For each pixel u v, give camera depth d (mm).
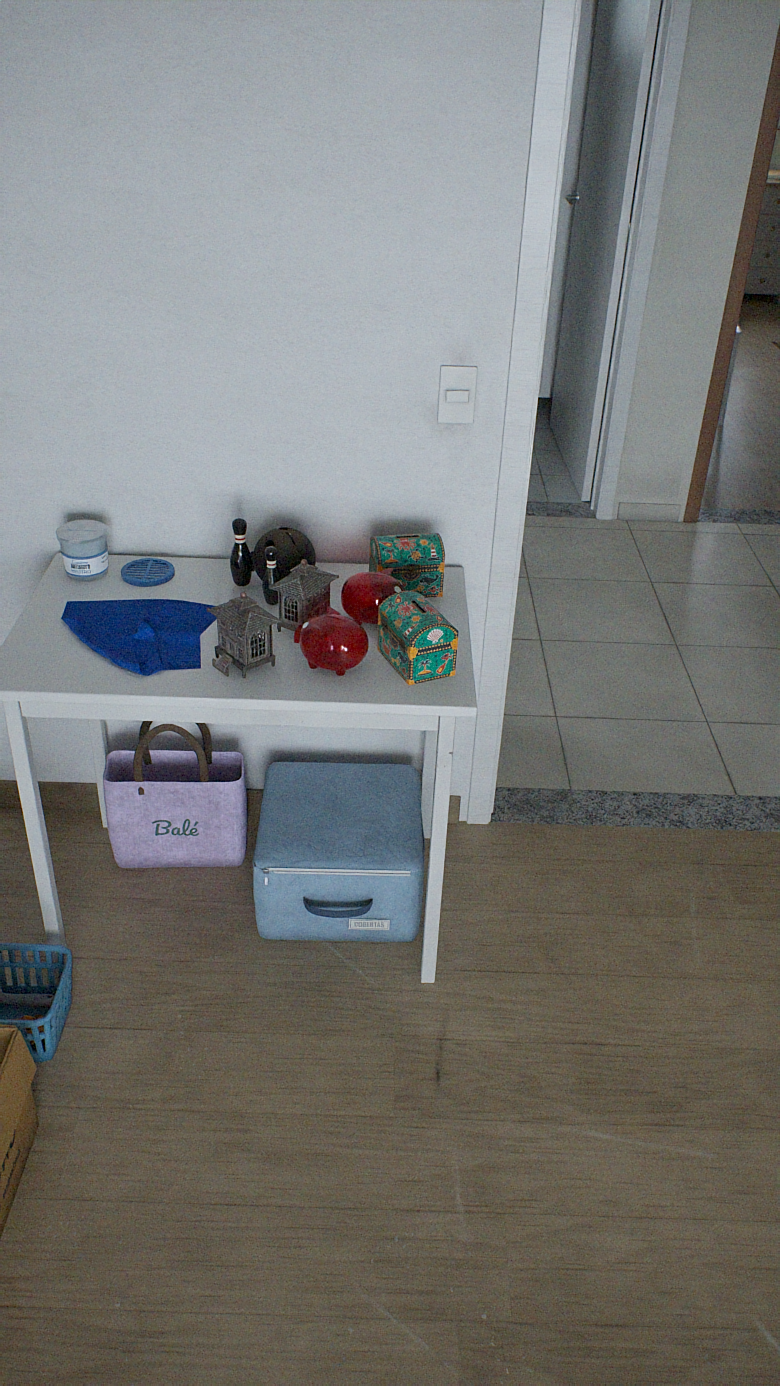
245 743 2754
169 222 2092
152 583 2330
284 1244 1913
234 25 1916
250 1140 2079
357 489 2382
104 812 2784
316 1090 2177
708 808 2958
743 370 6302
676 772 3088
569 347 4944
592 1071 2236
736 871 2753
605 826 2881
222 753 2652
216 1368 1741
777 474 4986
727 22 3566
